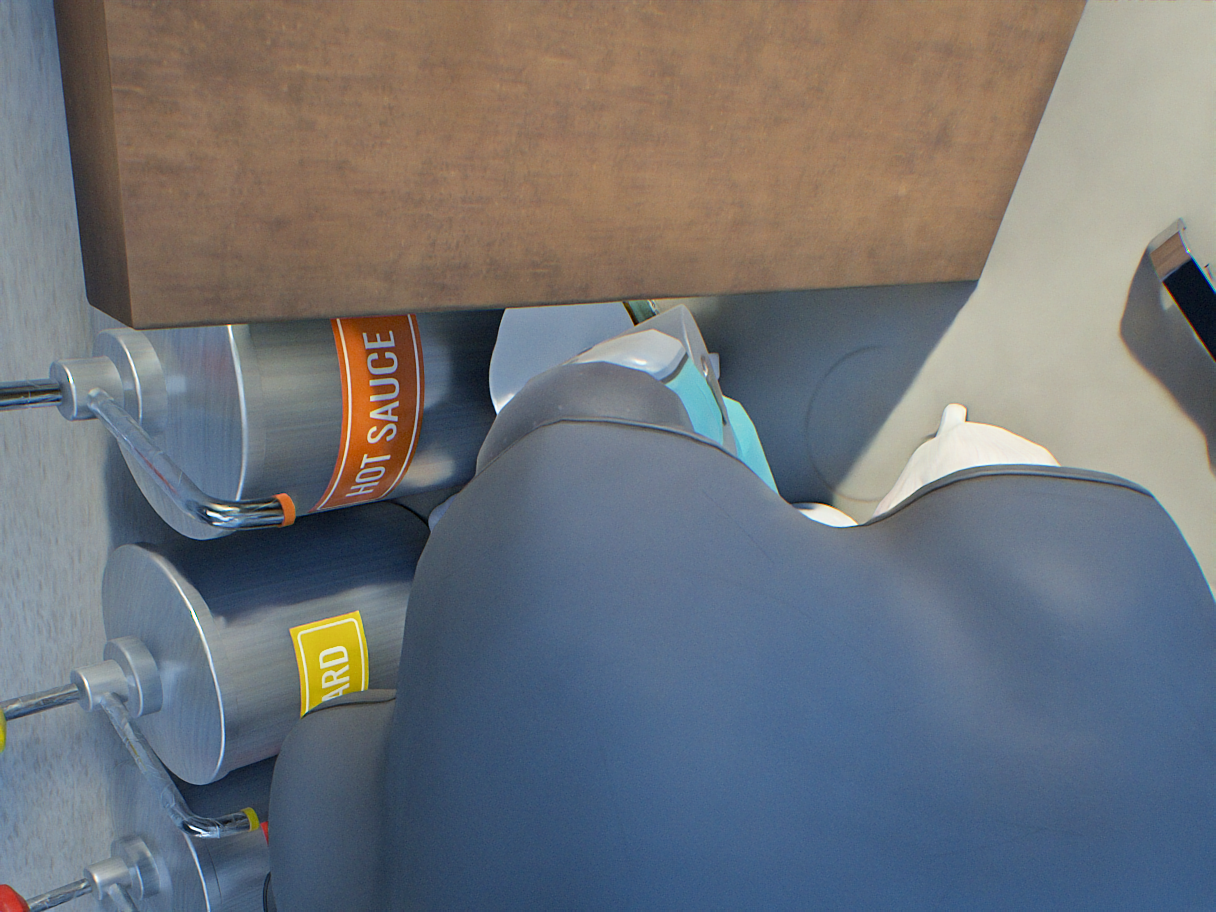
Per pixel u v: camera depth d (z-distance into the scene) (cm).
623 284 26.3
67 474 63.2
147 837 72.0
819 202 29.7
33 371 57.5
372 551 63.9
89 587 70.1
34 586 67.2
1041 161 35.6
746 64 25.1
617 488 8.4
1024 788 7.7
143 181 17.6
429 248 22.0
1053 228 36.0
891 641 8.1
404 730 8.8
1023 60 32.5
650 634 7.5
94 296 19.4
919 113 30.5
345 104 19.1
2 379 56.8
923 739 7.8
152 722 63.5
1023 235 36.8
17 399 44.7
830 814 7.1
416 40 19.4
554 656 7.6
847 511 45.5
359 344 47.7
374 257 21.3
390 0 18.7
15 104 48.4
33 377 57.8
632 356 10.8
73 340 57.8
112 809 77.9
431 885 8.1
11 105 48.3
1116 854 7.4
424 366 50.4
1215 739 7.9
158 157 17.5
